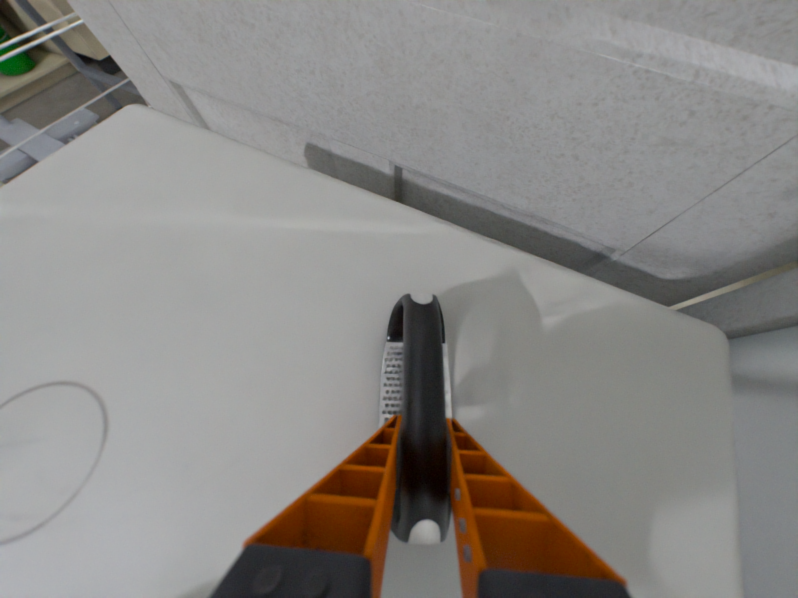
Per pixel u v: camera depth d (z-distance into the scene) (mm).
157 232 178
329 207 194
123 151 208
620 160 211
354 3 201
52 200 186
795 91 146
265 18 240
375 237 185
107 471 123
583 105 192
